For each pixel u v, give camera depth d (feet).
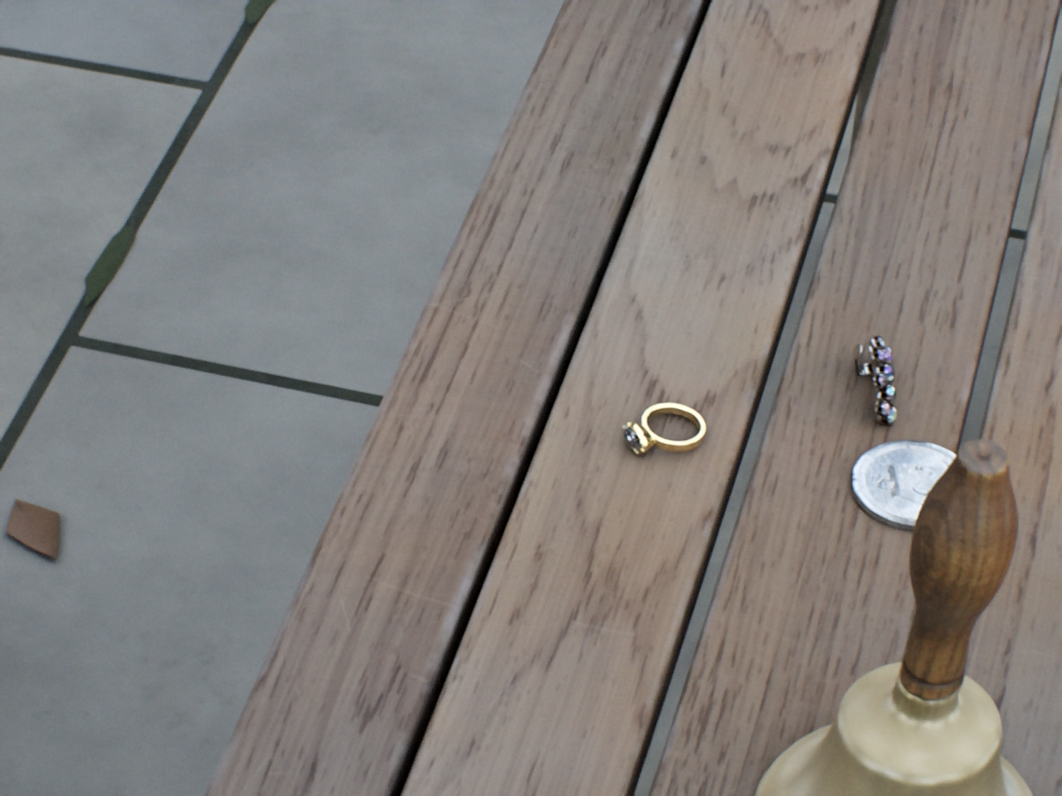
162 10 7.590
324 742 2.802
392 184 7.108
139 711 5.906
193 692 5.947
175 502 6.327
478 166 7.165
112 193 7.059
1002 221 3.381
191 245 6.930
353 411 6.542
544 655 2.889
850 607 2.946
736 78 3.556
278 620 6.093
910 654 2.543
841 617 2.936
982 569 2.412
